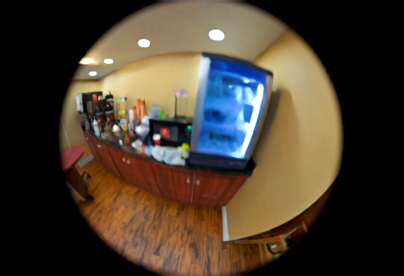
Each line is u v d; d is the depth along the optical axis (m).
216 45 0.568
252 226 0.337
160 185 0.834
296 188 0.189
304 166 0.183
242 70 0.354
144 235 0.437
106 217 0.359
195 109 0.471
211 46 0.600
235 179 0.646
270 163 0.428
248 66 0.329
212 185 0.696
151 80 0.927
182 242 0.491
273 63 0.353
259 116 0.452
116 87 0.954
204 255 0.356
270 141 0.467
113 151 0.701
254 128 0.502
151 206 0.841
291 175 0.244
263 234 0.477
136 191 0.968
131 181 0.923
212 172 0.612
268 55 0.375
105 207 0.468
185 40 0.513
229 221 0.664
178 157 0.706
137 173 0.780
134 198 0.848
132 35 0.254
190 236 0.579
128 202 0.747
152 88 0.979
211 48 0.639
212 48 0.636
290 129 0.300
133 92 1.005
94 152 0.892
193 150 0.587
